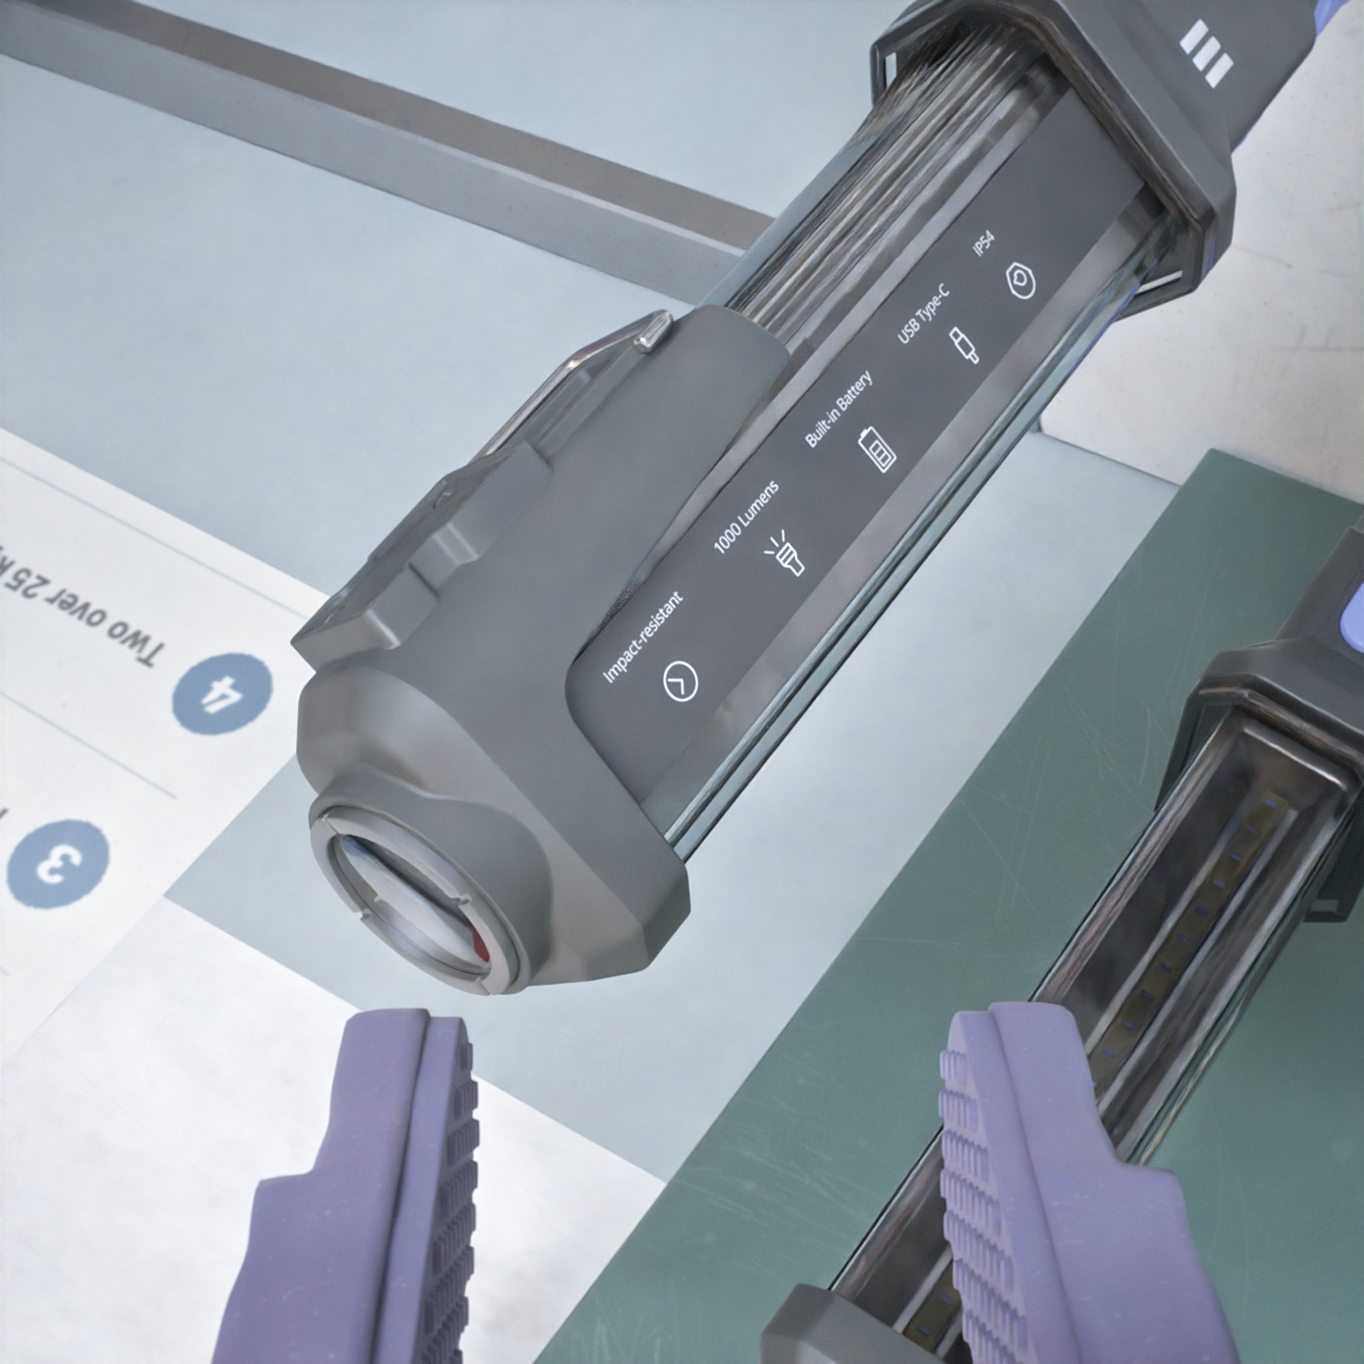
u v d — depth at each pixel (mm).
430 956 362
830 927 684
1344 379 686
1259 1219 585
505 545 349
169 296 885
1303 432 710
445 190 876
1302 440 712
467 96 931
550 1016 679
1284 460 723
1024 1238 206
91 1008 702
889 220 391
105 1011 701
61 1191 667
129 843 735
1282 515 711
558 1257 635
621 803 347
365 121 877
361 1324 194
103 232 913
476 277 867
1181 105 416
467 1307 235
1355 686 497
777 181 876
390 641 341
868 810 706
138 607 793
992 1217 212
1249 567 701
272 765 746
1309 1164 592
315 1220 208
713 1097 657
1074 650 692
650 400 363
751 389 367
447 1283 215
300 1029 688
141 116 954
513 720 340
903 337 388
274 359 856
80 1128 678
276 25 977
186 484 825
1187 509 718
